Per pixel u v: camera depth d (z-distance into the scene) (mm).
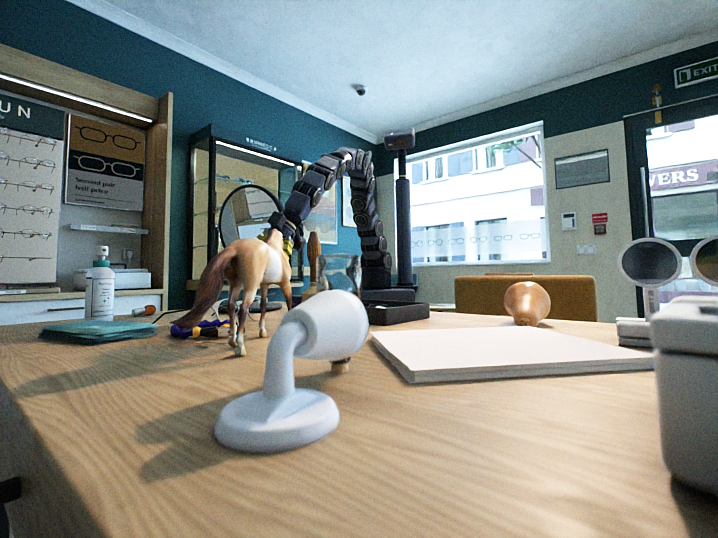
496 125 3821
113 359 356
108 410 221
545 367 284
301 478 145
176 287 2689
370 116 4163
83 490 139
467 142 4098
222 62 3037
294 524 118
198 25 2606
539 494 132
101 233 2323
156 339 464
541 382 264
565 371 286
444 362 288
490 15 2545
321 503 129
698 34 2765
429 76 3328
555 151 3439
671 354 135
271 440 168
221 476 147
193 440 179
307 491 136
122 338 461
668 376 136
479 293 1077
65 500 142
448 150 4312
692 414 129
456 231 4221
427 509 125
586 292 867
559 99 3439
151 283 2346
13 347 424
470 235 4107
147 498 133
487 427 189
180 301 2706
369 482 141
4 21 2029
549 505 126
